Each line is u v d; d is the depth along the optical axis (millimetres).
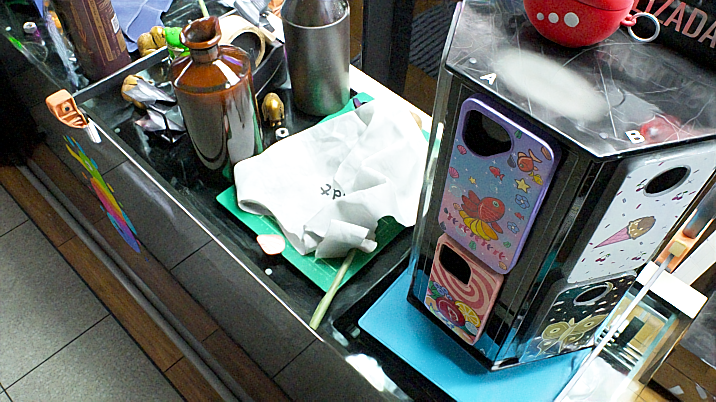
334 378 818
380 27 2057
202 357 1698
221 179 832
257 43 906
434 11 1911
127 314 1820
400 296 735
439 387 667
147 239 1246
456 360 686
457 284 578
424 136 900
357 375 734
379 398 723
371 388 723
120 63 957
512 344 608
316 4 788
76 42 904
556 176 416
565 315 551
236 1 997
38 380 1692
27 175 2140
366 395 755
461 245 544
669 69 423
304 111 925
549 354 627
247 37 890
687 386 1550
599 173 398
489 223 484
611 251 471
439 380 671
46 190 2099
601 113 395
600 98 404
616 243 462
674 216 451
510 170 429
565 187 415
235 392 1620
